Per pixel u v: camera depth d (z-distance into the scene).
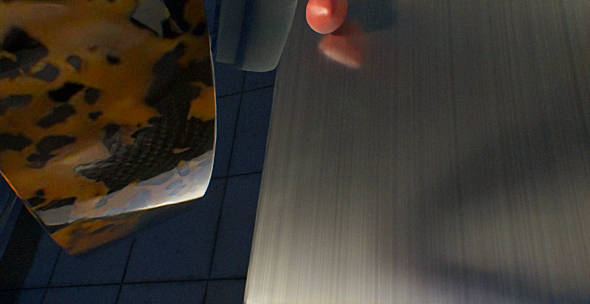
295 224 0.242
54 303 1.559
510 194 0.203
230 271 1.322
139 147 0.095
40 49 0.075
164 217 0.131
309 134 0.264
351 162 0.244
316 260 0.228
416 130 0.236
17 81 0.075
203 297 1.323
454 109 0.232
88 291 1.519
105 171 0.094
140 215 0.117
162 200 0.116
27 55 0.074
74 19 0.075
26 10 0.072
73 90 0.080
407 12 0.272
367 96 0.258
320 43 0.292
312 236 0.235
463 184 0.214
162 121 0.094
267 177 0.263
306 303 0.221
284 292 0.228
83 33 0.077
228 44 0.078
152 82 0.087
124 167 0.097
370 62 0.268
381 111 0.250
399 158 0.233
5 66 0.073
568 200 0.193
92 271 1.551
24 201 0.089
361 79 0.265
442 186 0.217
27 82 0.076
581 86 0.211
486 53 0.238
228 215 1.413
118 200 0.104
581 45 0.219
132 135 0.092
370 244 0.220
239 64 0.082
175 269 1.409
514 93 0.223
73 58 0.078
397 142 0.237
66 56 0.077
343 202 0.236
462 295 0.194
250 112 1.565
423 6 0.269
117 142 0.091
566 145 0.203
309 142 0.261
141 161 0.098
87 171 0.092
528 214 0.197
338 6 0.268
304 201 0.246
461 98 0.233
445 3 0.263
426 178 0.222
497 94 0.226
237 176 1.466
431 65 0.249
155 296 1.397
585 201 0.190
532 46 0.229
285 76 0.292
